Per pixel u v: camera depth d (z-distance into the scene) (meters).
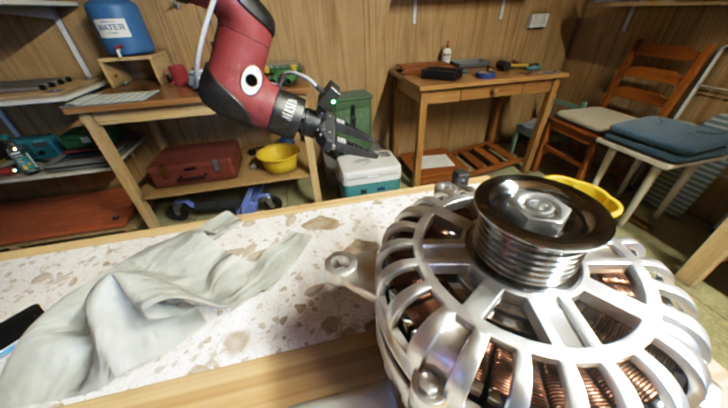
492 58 2.212
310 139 1.600
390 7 1.859
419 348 0.203
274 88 0.499
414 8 1.889
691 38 1.605
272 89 0.495
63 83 1.512
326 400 0.331
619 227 1.650
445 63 1.949
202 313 0.432
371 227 0.588
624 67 1.871
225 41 0.442
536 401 0.182
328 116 0.584
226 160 1.647
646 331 0.191
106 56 1.530
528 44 2.217
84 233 1.676
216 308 0.438
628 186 1.965
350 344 0.385
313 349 0.381
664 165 1.347
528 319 0.218
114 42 1.437
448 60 2.037
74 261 0.534
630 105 1.954
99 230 1.695
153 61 1.517
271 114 0.498
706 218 1.663
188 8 1.627
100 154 1.693
